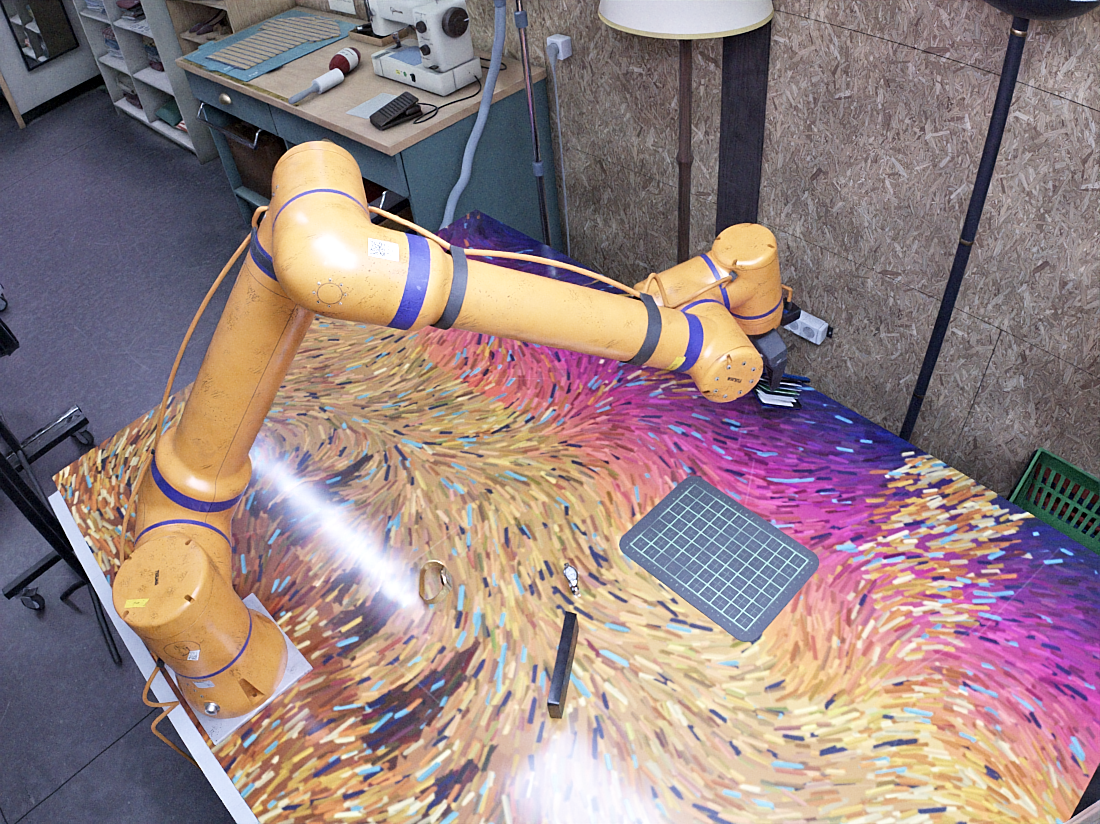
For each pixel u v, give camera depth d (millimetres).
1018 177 1579
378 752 1161
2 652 2112
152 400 2839
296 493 1534
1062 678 1121
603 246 2810
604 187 2616
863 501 1404
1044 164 1515
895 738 1099
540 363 1729
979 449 2101
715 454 1512
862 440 1502
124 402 2848
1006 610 1219
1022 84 1448
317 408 1695
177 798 1797
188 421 1099
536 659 1252
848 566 1315
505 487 1502
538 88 2490
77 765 1859
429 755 1153
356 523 1471
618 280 2866
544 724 1175
